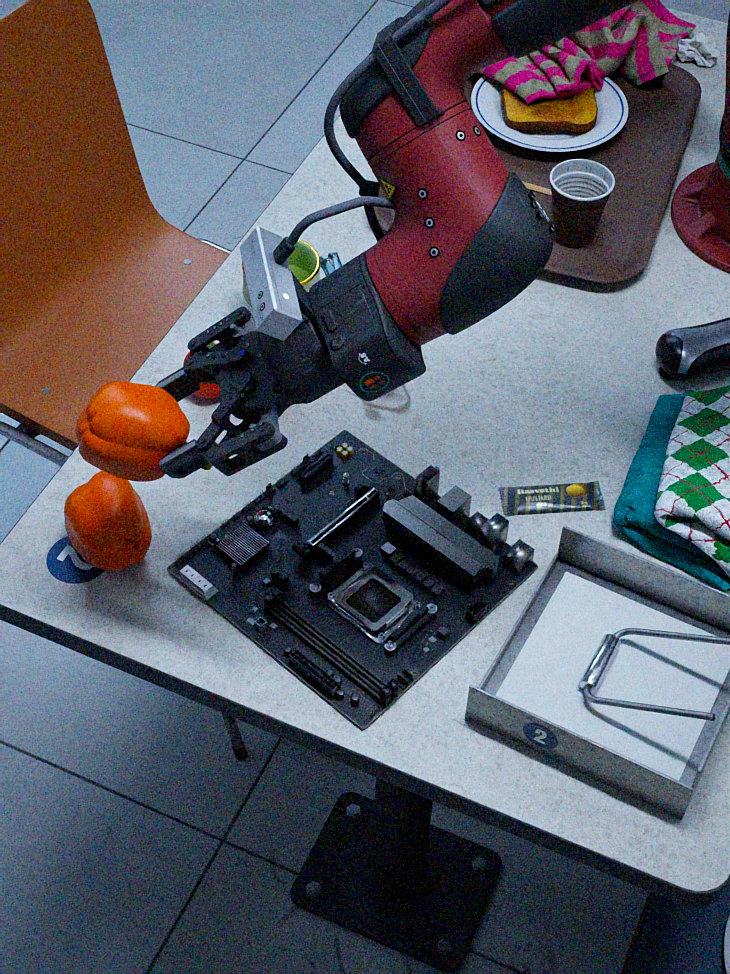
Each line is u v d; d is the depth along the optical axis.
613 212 1.647
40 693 2.087
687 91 1.784
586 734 1.205
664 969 1.377
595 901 1.900
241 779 2.004
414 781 1.186
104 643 1.261
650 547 1.331
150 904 1.885
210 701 1.241
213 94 3.034
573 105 1.733
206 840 1.944
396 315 1.057
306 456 1.390
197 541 1.336
